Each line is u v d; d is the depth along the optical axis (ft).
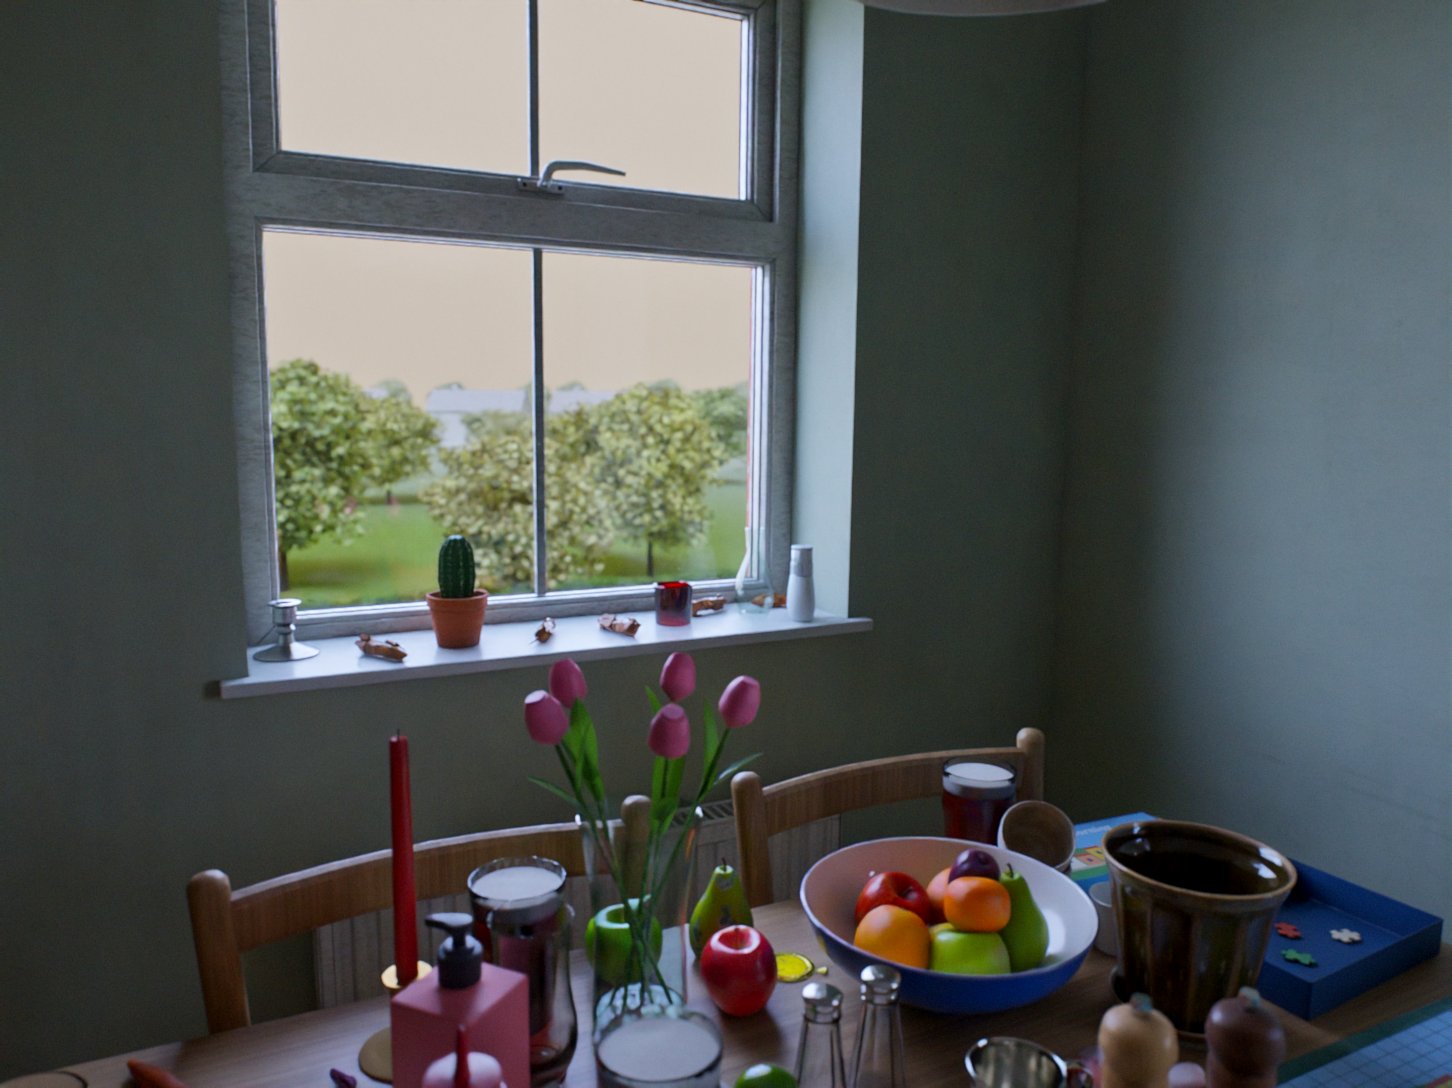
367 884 3.483
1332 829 4.903
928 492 5.891
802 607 5.586
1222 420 5.334
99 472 4.034
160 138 3.983
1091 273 6.067
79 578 4.048
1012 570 6.254
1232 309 5.247
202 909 3.128
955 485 5.973
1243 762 5.322
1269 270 5.052
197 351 4.136
